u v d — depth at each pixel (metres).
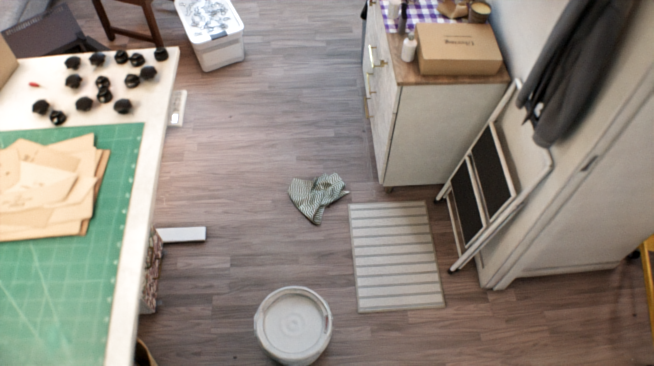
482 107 1.910
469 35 1.778
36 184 1.273
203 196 2.470
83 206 1.238
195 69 2.985
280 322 1.871
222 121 2.749
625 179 1.532
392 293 2.183
